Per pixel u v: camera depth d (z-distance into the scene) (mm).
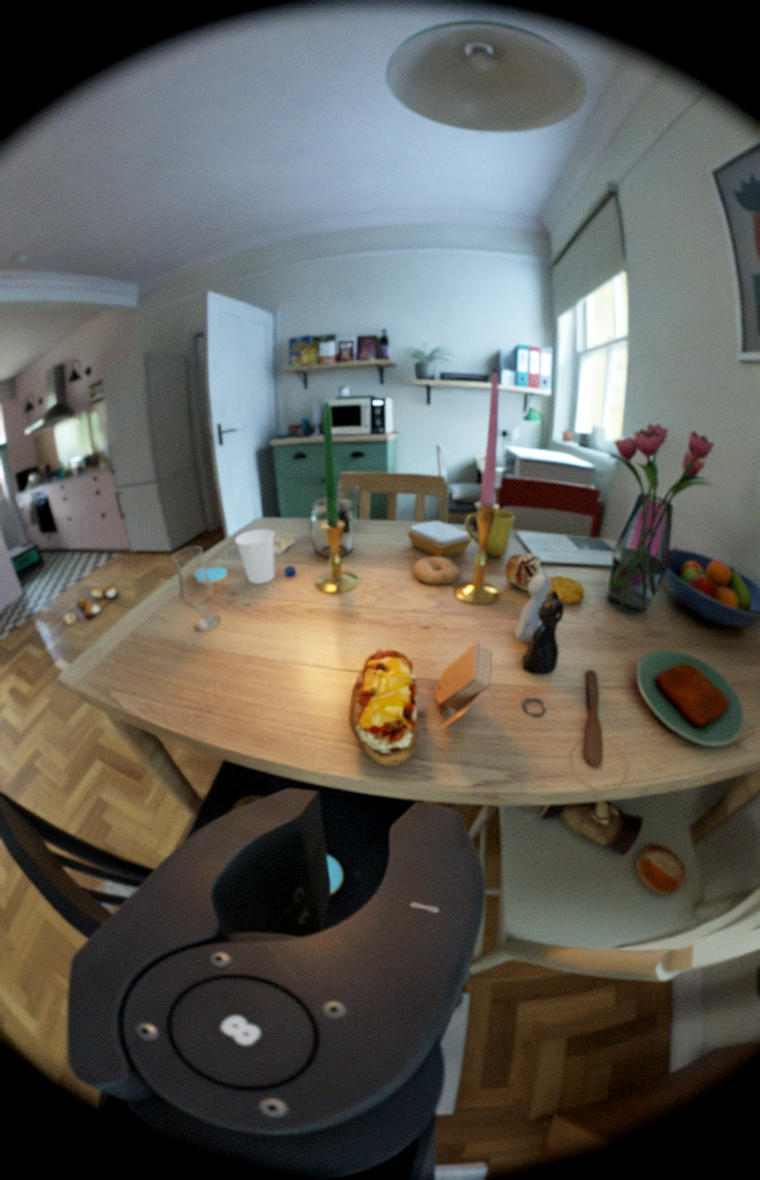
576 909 340
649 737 324
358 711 321
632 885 347
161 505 2522
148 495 2472
